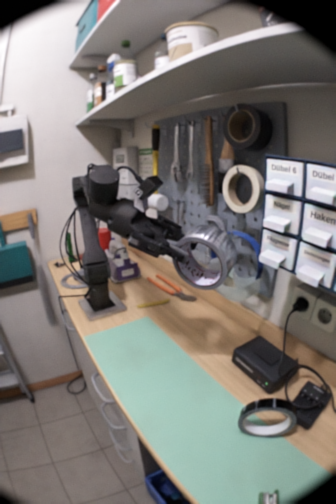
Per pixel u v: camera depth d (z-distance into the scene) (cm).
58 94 97.3
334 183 28.8
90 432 118.1
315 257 35.1
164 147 87.3
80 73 97.5
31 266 122.1
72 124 107.6
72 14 76.3
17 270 113.4
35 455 96.4
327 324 44.3
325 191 29.9
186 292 94.0
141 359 62.3
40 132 101.1
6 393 133.6
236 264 70.6
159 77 46.1
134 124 105.5
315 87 34.7
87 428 120.6
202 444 38.2
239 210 55.8
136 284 100.9
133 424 43.8
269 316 65.0
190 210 83.7
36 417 122.9
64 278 105.4
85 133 112.7
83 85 101.3
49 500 70.1
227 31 45.7
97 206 49.0
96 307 82.8
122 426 67.6
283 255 41.2
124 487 84.9
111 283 102.1
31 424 117.0
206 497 26.8
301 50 21.5
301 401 41.7
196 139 71.6
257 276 55.1
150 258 117.4
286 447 33.5
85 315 81.2
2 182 100.4
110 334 72.0
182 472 32.6
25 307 126.9
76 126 109.0
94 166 46.7
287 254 40.3
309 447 31.7
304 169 33.5
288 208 37.9
